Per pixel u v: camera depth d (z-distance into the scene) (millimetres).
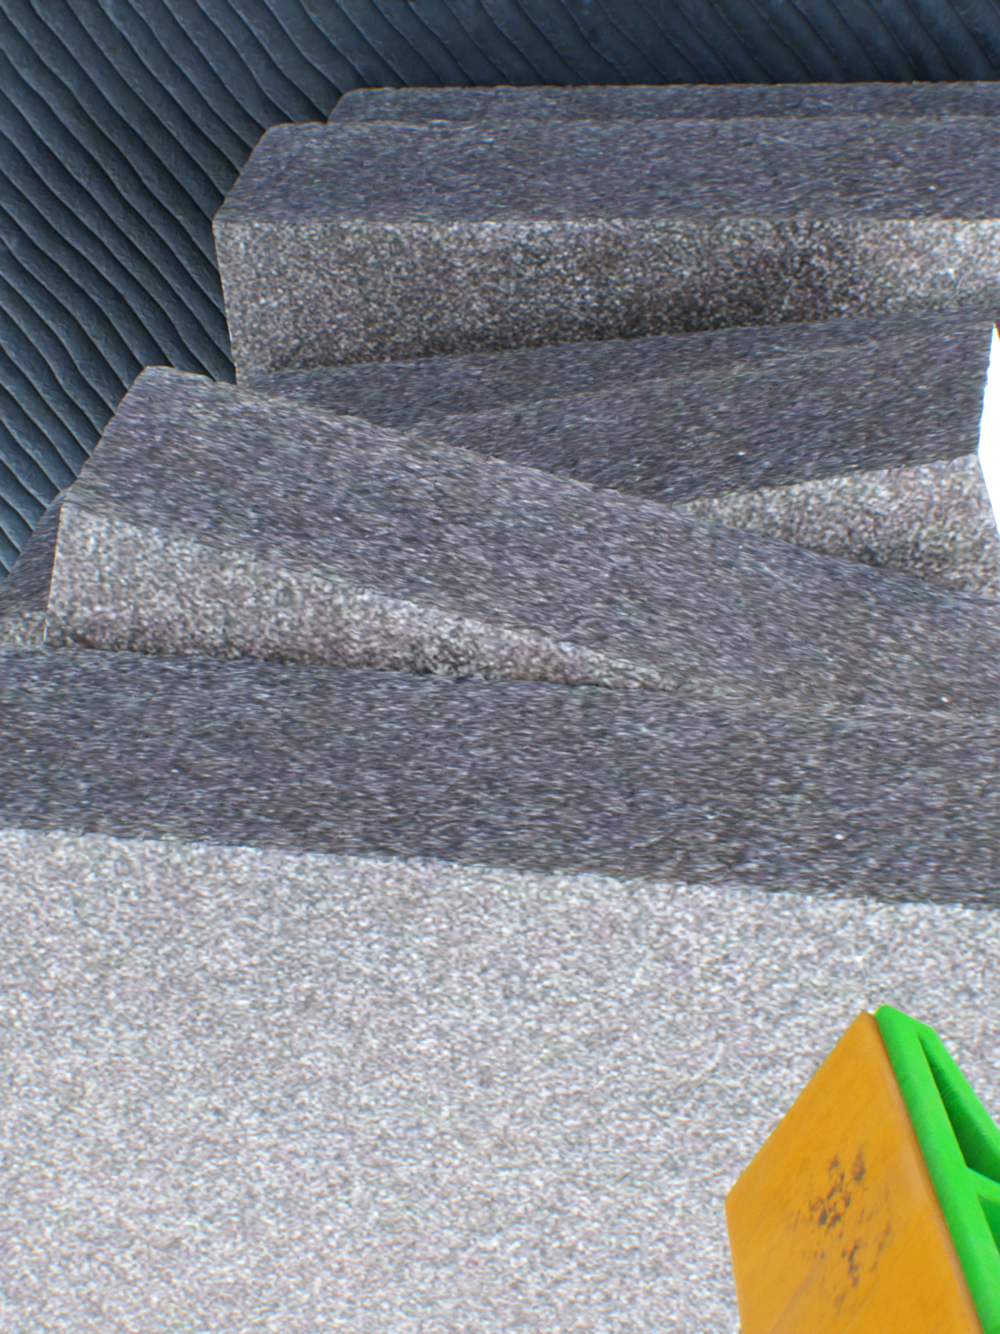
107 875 242
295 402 276
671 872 233
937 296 314
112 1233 265
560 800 241
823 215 313
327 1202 258
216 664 260
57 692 258
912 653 263
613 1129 247
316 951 243
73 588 260
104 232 390
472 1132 250
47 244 393
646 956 236
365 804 242
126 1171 261
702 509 273
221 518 258
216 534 256
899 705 256
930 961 231
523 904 236
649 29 360
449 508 267
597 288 321
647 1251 254
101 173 385
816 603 266
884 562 273
